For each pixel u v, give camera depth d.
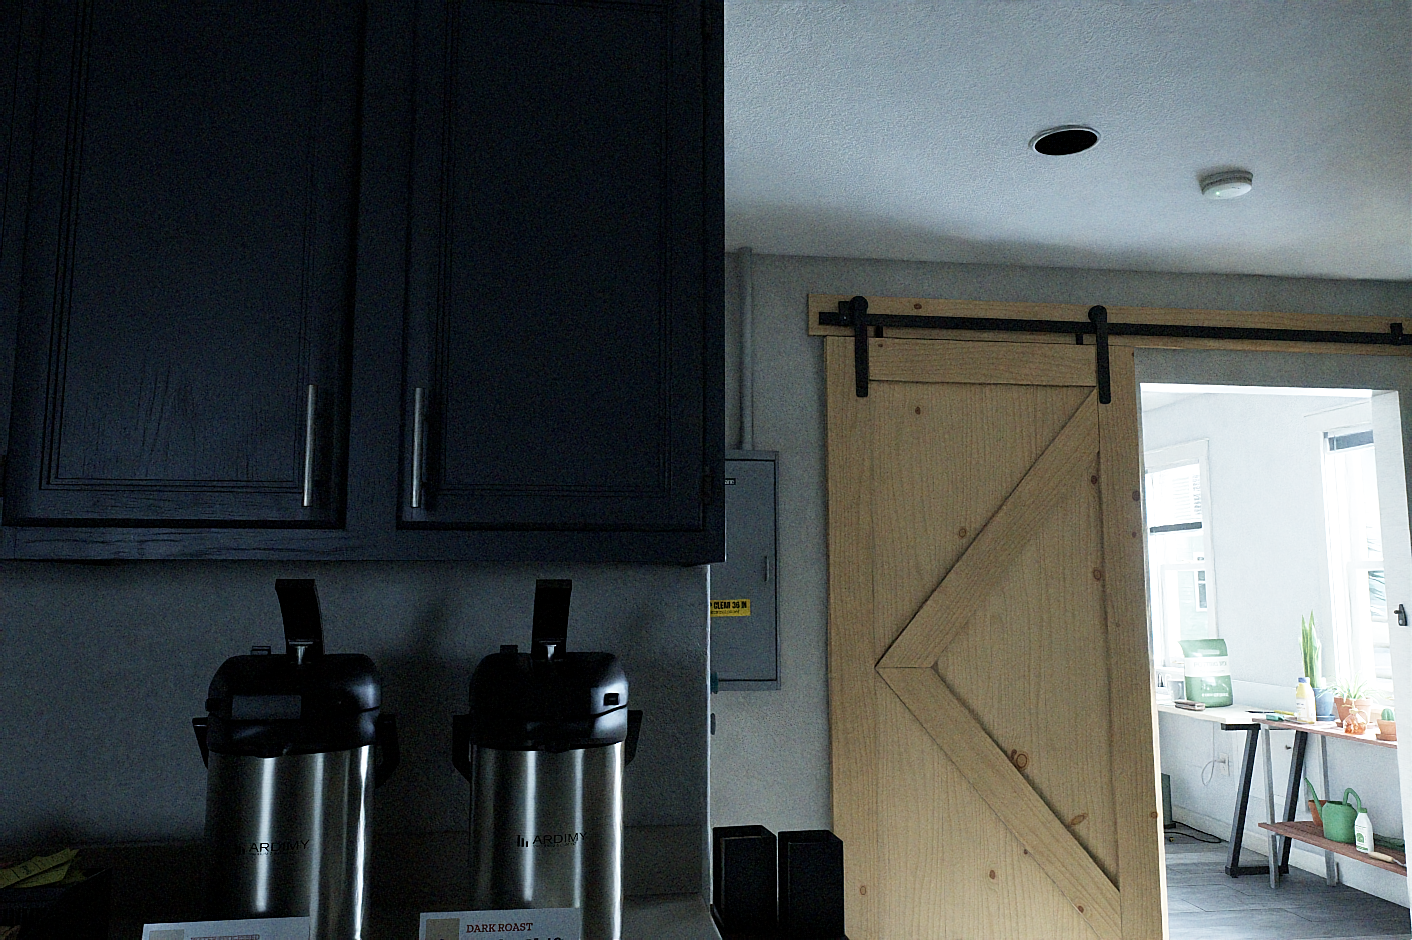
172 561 1.404
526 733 1.034
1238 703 5.395
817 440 3.328
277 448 1.134
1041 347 3.417
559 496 1.161
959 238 3.229
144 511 1.099
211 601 1.405
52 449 1.100
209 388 1.132
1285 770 5.036
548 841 1.063
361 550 1.144
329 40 1.186
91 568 1.389
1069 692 3.310
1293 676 5.017
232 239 1.154
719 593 3.125
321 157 1.169
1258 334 3.549
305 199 1.170
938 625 3.258
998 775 3.228
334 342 1.147
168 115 1.161
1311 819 4.882
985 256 3.403
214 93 1.171
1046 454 3.375
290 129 1.177
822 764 3.208
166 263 1.141
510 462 1.167
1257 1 1.930
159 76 1.164
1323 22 2.002
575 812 1.075
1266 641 5.214
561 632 1.201
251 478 1.127
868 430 3.302
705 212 1.244
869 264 3.423
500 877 1.066
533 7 1.234
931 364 3.358
